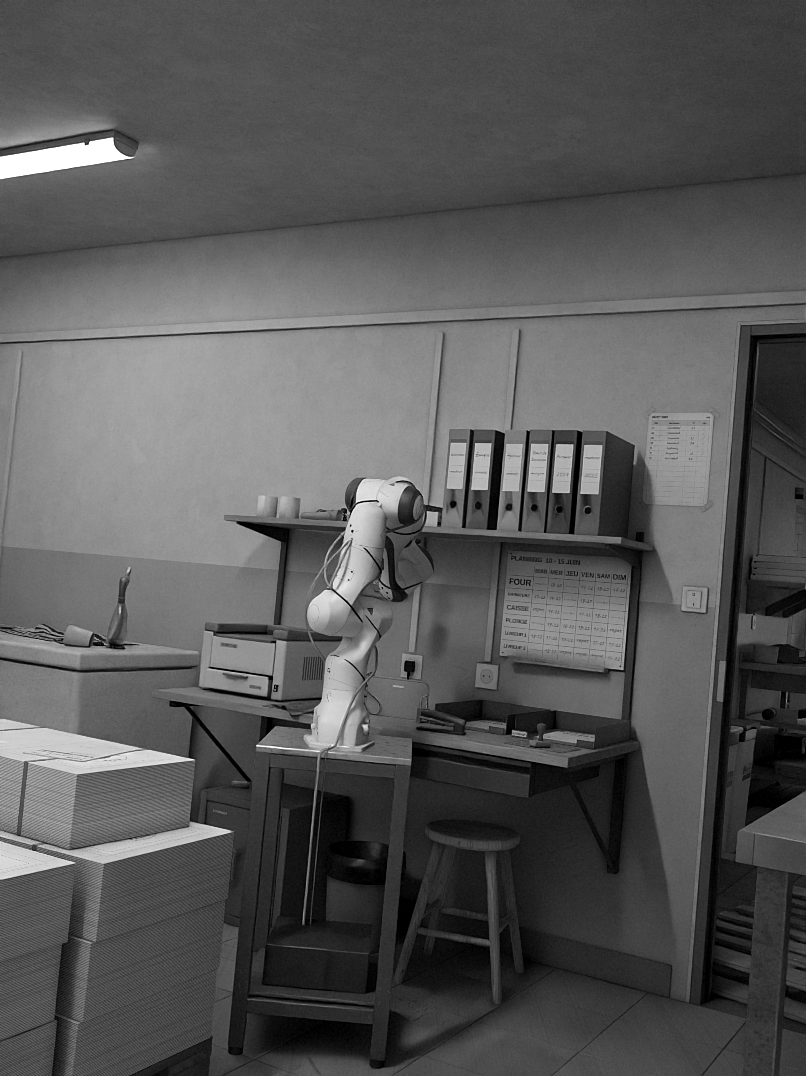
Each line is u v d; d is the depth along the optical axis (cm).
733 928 383.4
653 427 358.9
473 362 394.1
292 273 437.8
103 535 476.2
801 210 341.8
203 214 433.8
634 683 355.0
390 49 286.8
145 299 476.0
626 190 369.4
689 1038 310.0
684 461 353.0
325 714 286.4
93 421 485.1
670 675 349.4
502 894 371.1
